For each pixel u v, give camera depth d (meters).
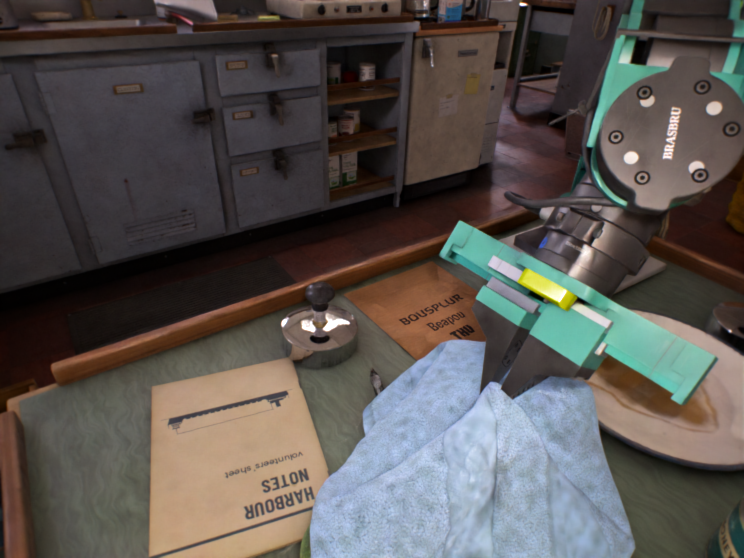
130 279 1.981
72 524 0.391
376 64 2.395
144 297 1.875
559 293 0.294
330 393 0.515
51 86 1.492
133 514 0.399
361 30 1.953
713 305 0.668
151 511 0.397
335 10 1.948
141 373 0.533
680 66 0.229
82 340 1.657
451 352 0.444
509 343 0.323
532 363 0.312
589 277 0.295
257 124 1.921
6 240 1.624
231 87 1.796
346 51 2.577
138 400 0.501
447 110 2.470
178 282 1.961
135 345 0.539
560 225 0.296
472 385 0.402
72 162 1.623
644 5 0.314
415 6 2.257
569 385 0.394
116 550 0.375
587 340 0.290
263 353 0.565
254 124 1.914
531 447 0.324
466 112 2.552
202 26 1.630
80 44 1.464
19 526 0.364
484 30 2.354
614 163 0.237
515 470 0.321
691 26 0.280
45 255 1.715
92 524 0.391
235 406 0.492
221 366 0.545
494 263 0.339
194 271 2.043
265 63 1.824
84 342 1.649
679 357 0.268
